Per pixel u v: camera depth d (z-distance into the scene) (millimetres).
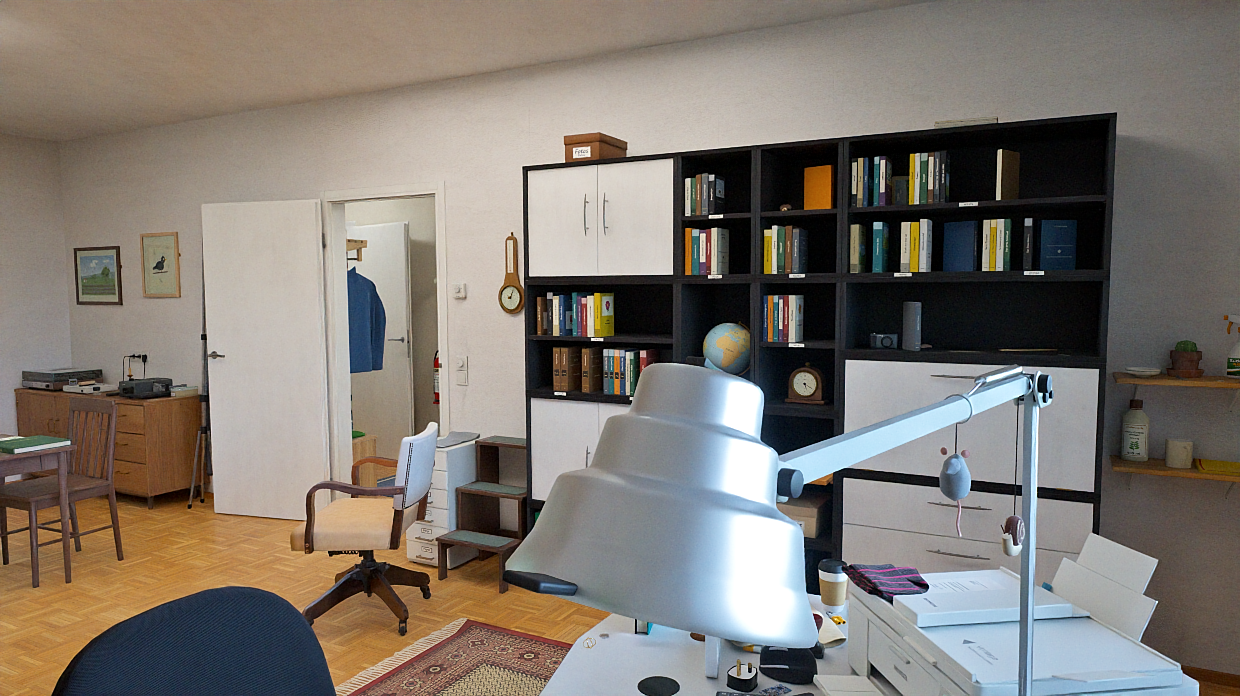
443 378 4685
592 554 338
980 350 3128
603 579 328
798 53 3606
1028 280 2879
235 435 5284
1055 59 3142
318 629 3542
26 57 4074
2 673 3149
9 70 4313
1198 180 2956
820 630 1670
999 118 3247
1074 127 2882
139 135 5886
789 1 3329
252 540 4803
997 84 3242
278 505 5231
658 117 3947
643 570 328
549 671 3124
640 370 3672
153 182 5848
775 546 348
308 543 3362
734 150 3357
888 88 3438
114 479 5575
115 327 6193
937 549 3089
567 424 3856
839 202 3171
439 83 4563
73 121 5622
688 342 3602
